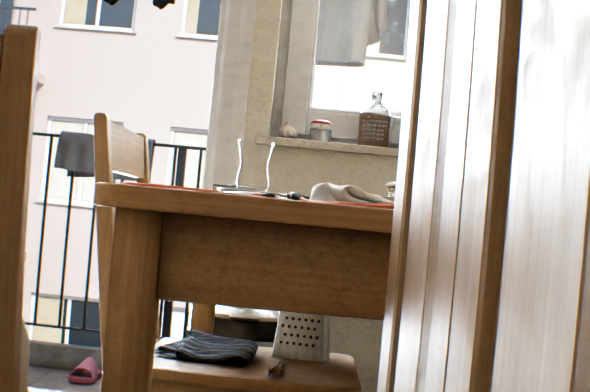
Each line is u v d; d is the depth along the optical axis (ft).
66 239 13.212
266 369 5.518
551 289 1.152
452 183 1.922
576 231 1.073
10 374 2.799
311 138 8.702
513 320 1.327
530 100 1.345
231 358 5.494
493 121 1.578
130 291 3.303
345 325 8.627
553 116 1.215
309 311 3.366
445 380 1.800
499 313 1.467
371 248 3.378
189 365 5.388
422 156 2.431
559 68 1.204
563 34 1.196
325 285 3.370
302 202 3.246
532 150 1.310
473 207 1.680
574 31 1.146
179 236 3.366
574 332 1.042
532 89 1.339
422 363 2.151
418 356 2.179
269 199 3.244
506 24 1.568
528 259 1.278
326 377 5.427
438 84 2.260
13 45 2.704
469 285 1.649
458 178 1.858
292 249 3.372
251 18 8.681
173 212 3.241
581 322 1.030
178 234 3.366
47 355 13.038
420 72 2.713
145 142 6.444
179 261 3.363
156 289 3.358
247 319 7.436
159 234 3.314
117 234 3.309
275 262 3.369
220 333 7.520
